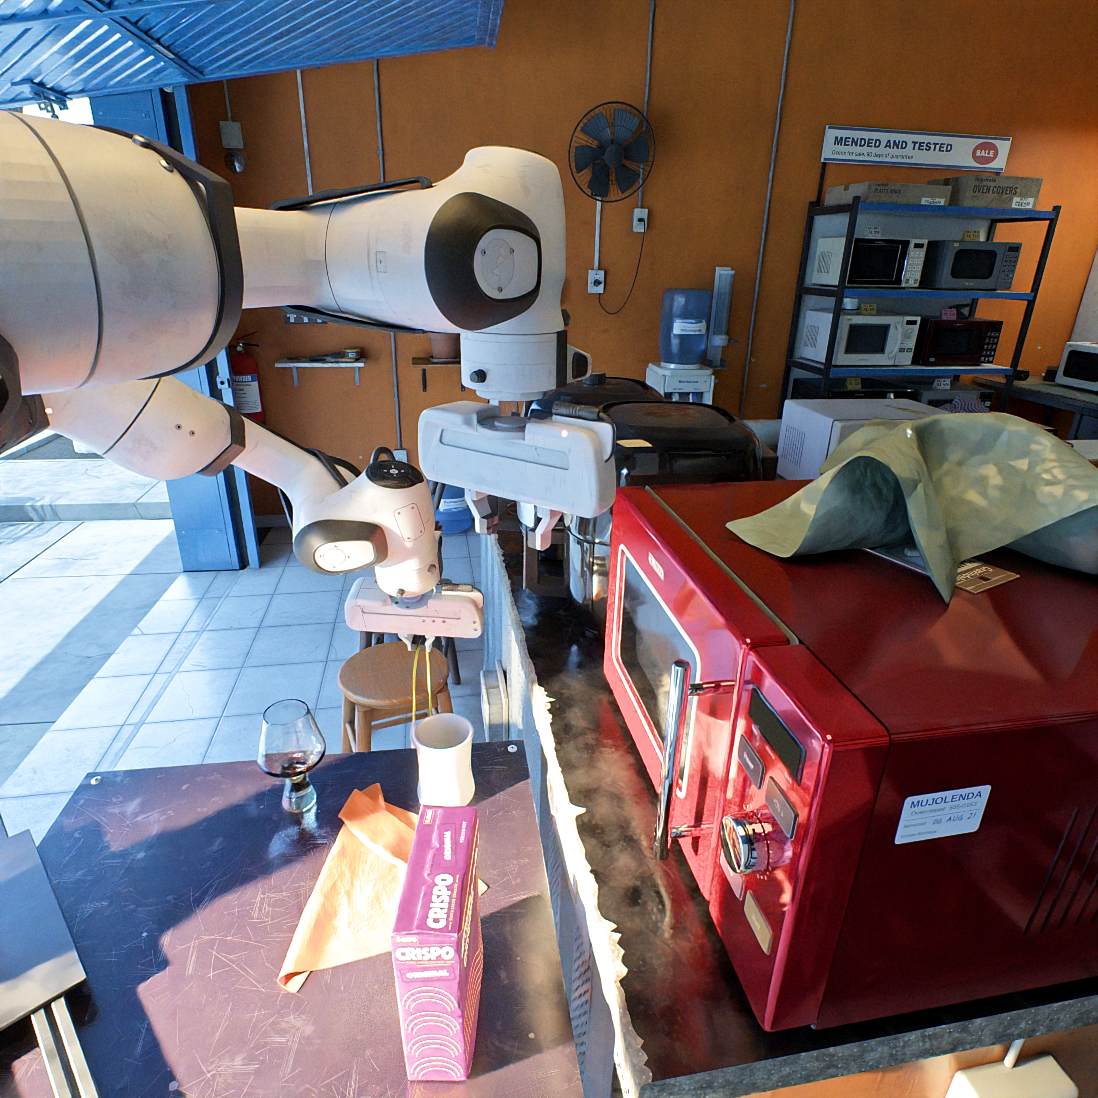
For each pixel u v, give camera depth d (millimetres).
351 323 509
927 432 624
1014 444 609
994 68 3823
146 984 778
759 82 3640
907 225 4065
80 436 677
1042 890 510
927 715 420
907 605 555
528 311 537
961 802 437
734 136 3721
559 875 1038
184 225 294
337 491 858
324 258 490
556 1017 756
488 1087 690
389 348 3824
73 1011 748
